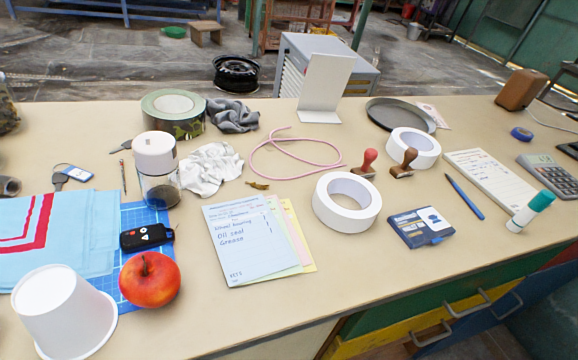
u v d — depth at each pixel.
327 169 0.621
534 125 0.981
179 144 0.599
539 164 0.760
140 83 2.540
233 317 0.370
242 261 0.421
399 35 5.296
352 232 0.501
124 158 0.543
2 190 0.427
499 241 0.550
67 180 0.481
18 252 0.379
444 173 0.684
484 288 0.646
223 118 0.651
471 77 4.214
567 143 0.898
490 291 0.696
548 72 4.458
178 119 0.573
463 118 0.926
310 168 0.614
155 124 0.579
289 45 1.600
